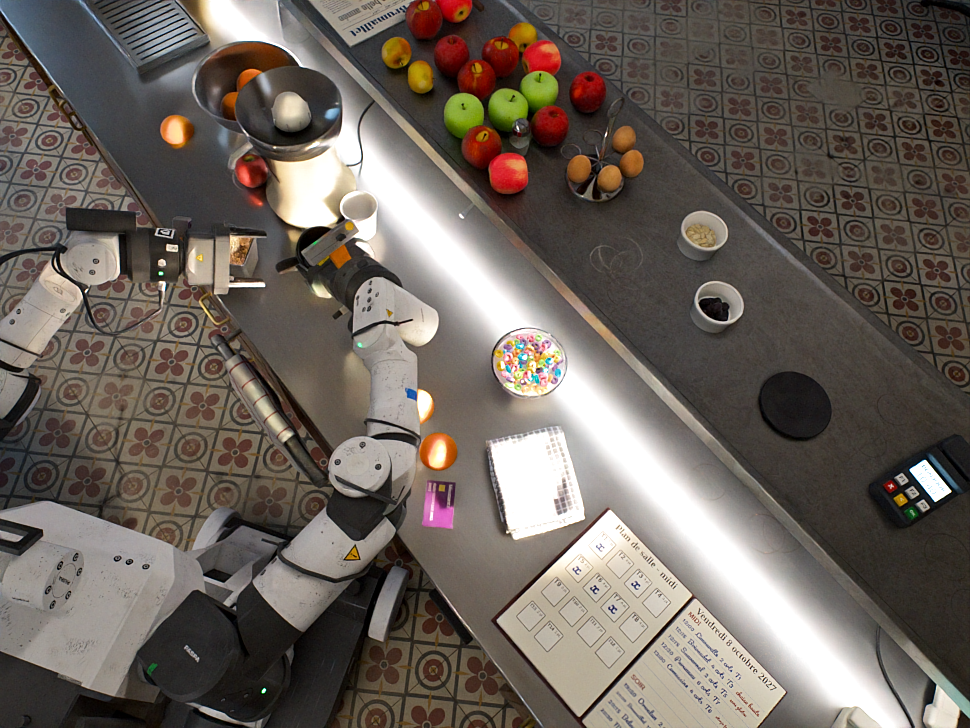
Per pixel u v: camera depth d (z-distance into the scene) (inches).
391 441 36.06
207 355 93.95
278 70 54.01
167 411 90.54
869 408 47.78
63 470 86.87
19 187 103.41
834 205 108.86
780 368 48.70
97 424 89.43
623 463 53.60
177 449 88.58
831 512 44.72
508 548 50.63
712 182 54.68
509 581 49.70
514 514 49.26
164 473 87.27
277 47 63.75
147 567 33.72
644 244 52.38
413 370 38.91
